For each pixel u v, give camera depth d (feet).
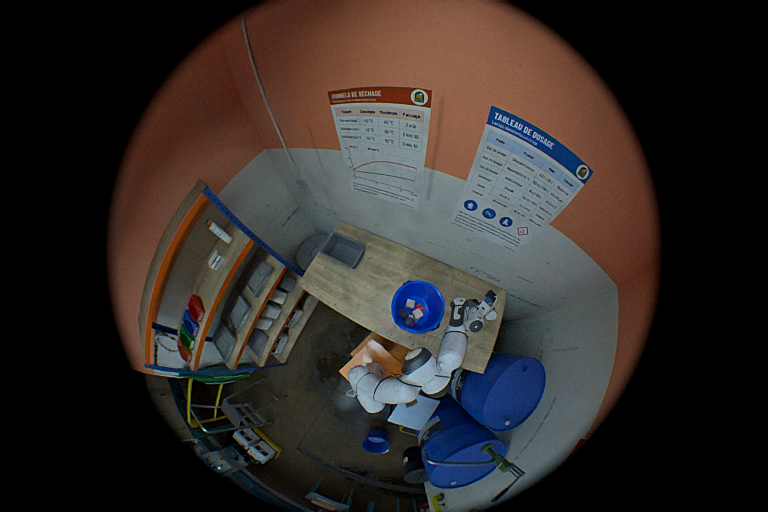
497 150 1.229
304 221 5.699
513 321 4.632
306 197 4.288
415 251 3.928
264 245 2.905
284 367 4.939
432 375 1.335
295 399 4.242
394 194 2.658
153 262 0.812
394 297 2.585
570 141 0.572
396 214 3.126
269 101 1.614
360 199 3.245
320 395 4.446
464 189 1.901
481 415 1.633
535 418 1.113
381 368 2.753
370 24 0.452
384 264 3.814
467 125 1.197
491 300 2.487
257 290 3.291
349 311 3.339
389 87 1.149
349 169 2.593
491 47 0.350
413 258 3.845
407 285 2.681
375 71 1.010
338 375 4.909
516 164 1.211
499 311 3.067
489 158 1.361
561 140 0.648
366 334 5.689
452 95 0.991
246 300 3.261
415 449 2.880
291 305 4.613
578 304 1.876
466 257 3.147
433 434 2.144
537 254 1.952
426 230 3.093
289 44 0.619
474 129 1.194
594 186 0.613
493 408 1.655
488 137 1.172
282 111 1.808
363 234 4.235
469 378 2.716
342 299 3.469
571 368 1.176
